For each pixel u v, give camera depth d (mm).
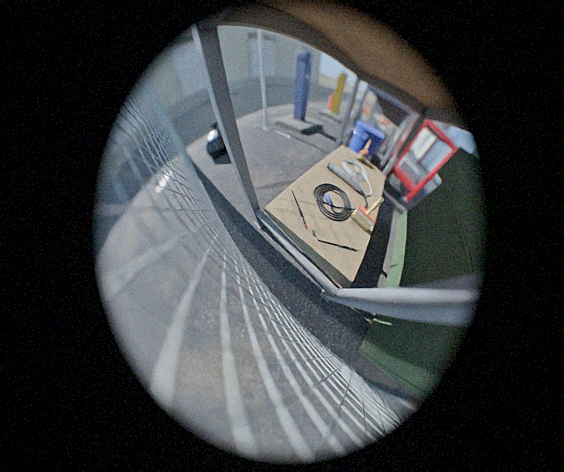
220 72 95
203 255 523
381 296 158
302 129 1122
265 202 691
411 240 382
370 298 185
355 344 375
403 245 431
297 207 479
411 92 192
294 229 435
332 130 1365
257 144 1020
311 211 475
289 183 772
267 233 605
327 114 1694
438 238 215
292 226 440
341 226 453
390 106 764
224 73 101
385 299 144
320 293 487
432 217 278
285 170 834
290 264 543
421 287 85
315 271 391
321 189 525
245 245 569
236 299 453
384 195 827
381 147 967
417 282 244
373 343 268
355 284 507
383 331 267
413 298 90
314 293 489
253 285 489
